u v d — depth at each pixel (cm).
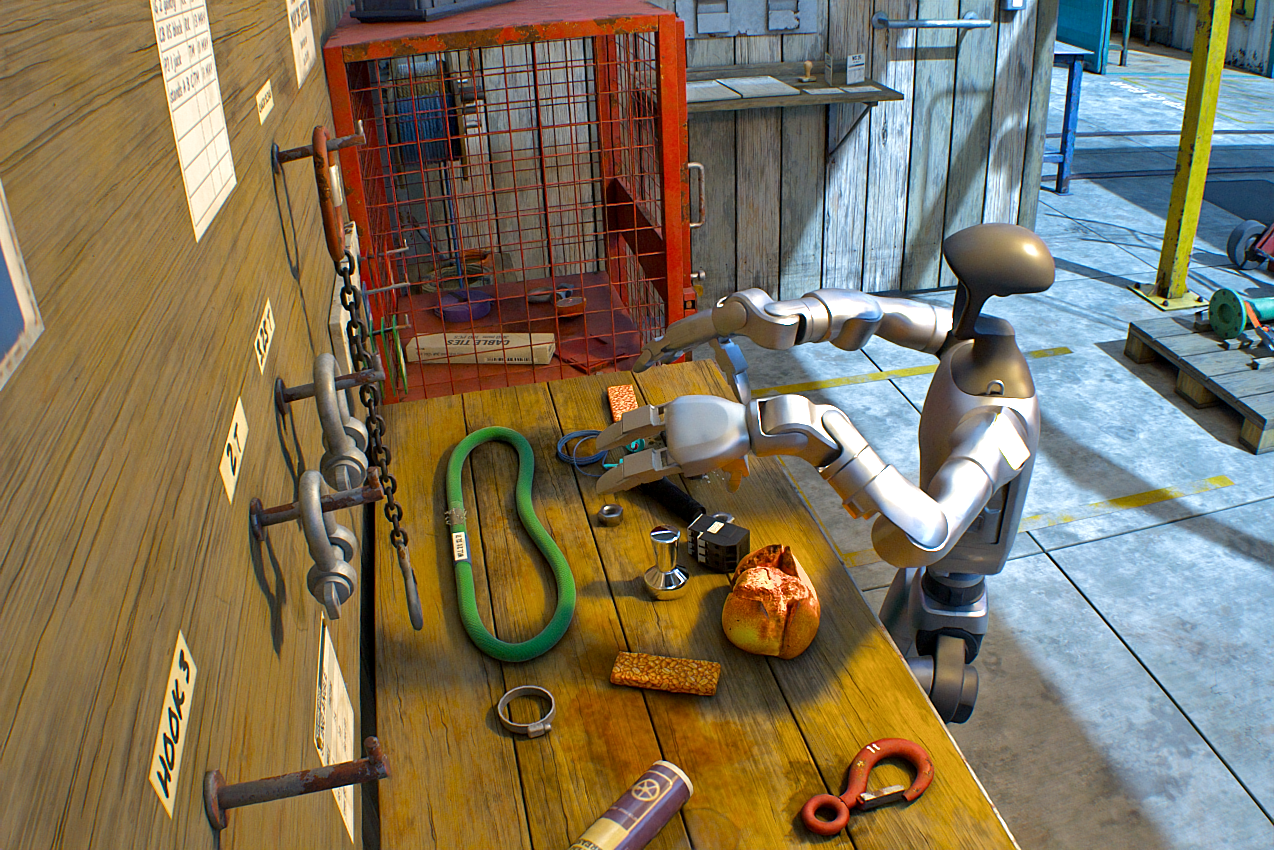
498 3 181.5
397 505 106.6
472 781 98.8
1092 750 206.2
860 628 116.8
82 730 29.5
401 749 102.7
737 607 112.6
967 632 139.5
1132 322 363.4
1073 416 331.7
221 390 56.8
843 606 120.4
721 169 374.4
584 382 173.3
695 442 100.7
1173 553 264.0
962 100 380.5
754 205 384.9
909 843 89.8
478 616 118.8
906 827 91.5
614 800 96.3
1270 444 304.3
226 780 44.4
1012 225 114.4
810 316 124.5
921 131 383.8
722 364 131.7
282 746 57.0
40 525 29.2
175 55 52.3
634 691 109.5
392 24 167.0
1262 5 920.9
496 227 366.6
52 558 29.8
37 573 28.4
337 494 61.3
